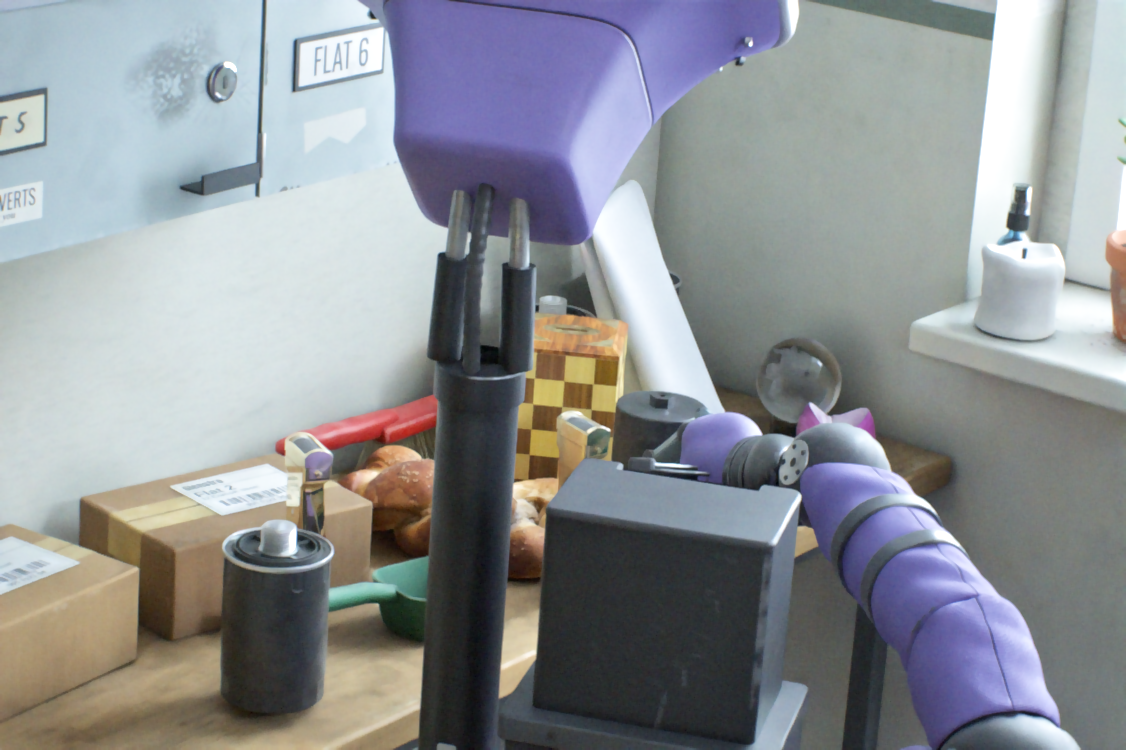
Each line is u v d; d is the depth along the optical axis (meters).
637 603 1.789
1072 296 2.795
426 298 2.702
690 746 1.791
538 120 1.838
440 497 1.944
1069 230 2.829
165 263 2.417
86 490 2.409
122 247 2.373
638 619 1.792
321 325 2.594
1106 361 2.618
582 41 1.841
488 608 1.963
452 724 1.985
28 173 1.919
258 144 2.089
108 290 2.372
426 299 2.703
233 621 2.153
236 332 2.507
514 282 1.896
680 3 1.864
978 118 2.717
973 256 2.761
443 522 1.946
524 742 1.815
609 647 1.802
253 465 2.448
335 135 2.150
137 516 2.326
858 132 2.797
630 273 2.710
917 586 1.899
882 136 2.782
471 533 1.942
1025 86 2.760
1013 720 1.800
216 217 2.452
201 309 2.465
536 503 2.486
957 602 1.868
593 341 2.578
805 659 2.966
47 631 2.161
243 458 2.554
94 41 1.937
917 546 1.932
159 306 2.424
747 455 2.138
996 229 2.784
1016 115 2.760
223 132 2.056
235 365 2.516
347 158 2.168
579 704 1.818
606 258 2.681
